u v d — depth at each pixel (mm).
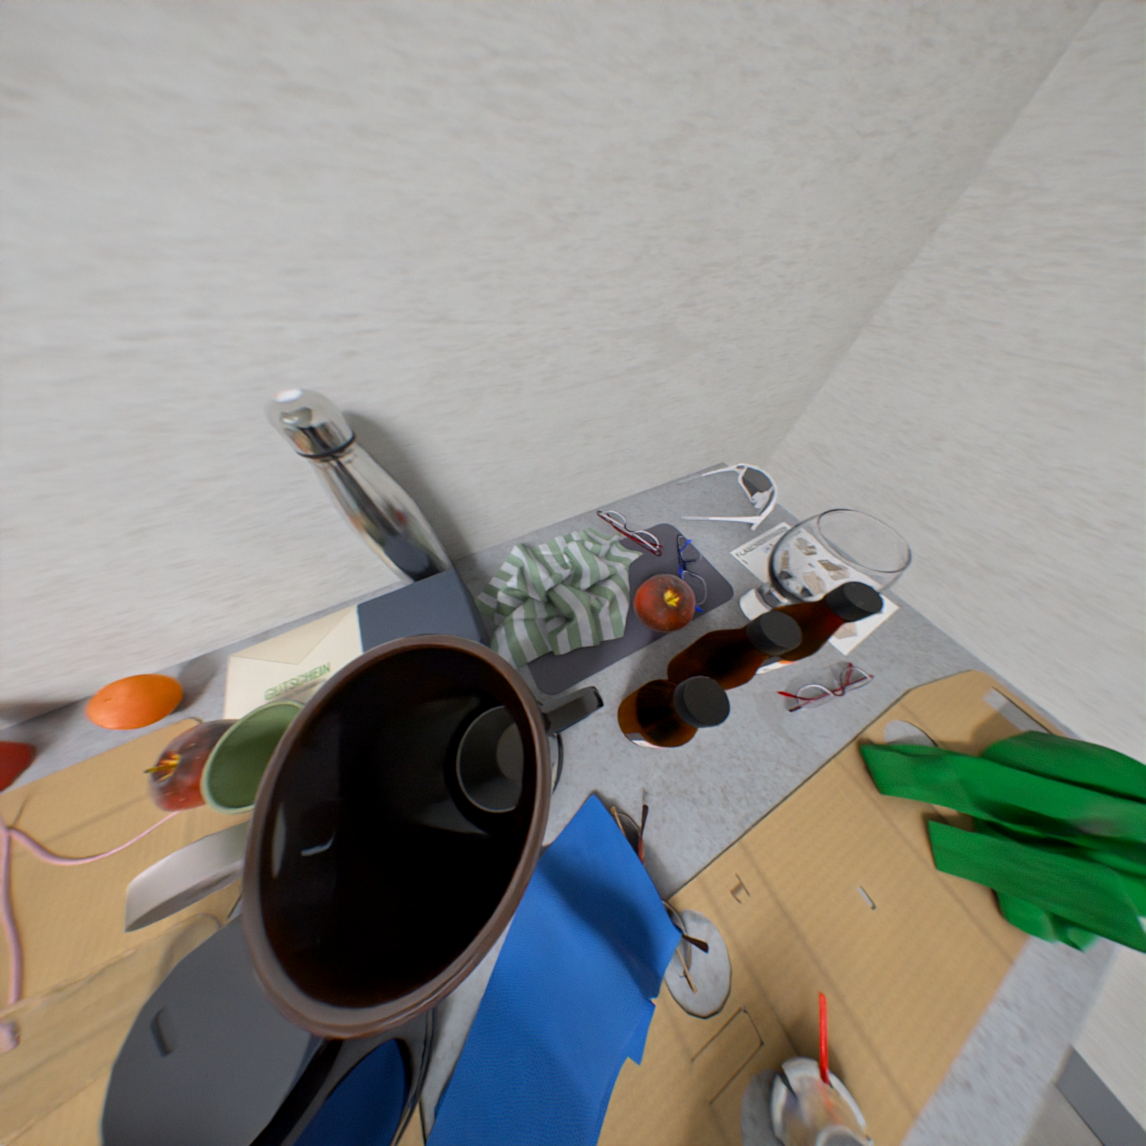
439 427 265
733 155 209
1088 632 370
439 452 283
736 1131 175
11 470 167
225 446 204
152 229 132
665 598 308
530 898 222
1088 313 295
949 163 292
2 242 119
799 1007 201
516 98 150
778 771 282
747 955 215
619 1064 185
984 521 411
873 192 279
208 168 128
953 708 314
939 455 424
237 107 121
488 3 128
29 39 97
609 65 155
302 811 111
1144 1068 485
